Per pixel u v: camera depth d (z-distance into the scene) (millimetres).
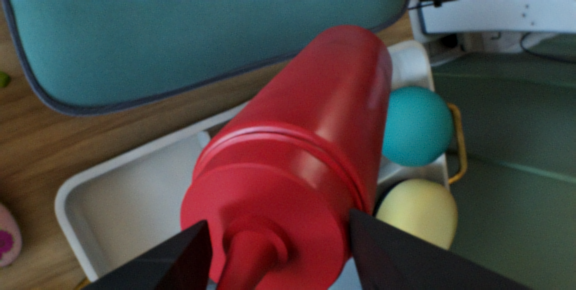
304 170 104
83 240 309
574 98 892
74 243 291
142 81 253
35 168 297
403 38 429
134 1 238
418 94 351
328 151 112
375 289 88
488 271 66
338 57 176
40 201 303
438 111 345
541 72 1101
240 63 284
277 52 294
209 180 107
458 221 610
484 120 926
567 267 446
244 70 286
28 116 289
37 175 299
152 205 341
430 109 343
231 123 124
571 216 527
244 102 363
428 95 351
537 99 951
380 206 415
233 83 355
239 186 106
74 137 307
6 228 269
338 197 106
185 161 346
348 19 309
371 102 156
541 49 1684
